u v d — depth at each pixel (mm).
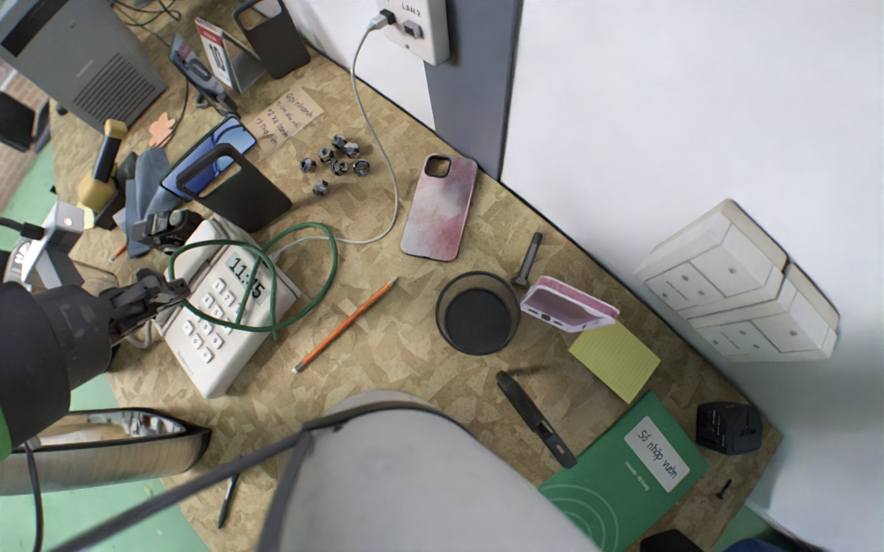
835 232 149
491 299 417
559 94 263
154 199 425
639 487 337
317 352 395
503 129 360
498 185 466
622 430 360
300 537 85
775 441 348
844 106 104
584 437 368
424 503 87
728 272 199
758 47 122
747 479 335
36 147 945
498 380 332
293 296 407
